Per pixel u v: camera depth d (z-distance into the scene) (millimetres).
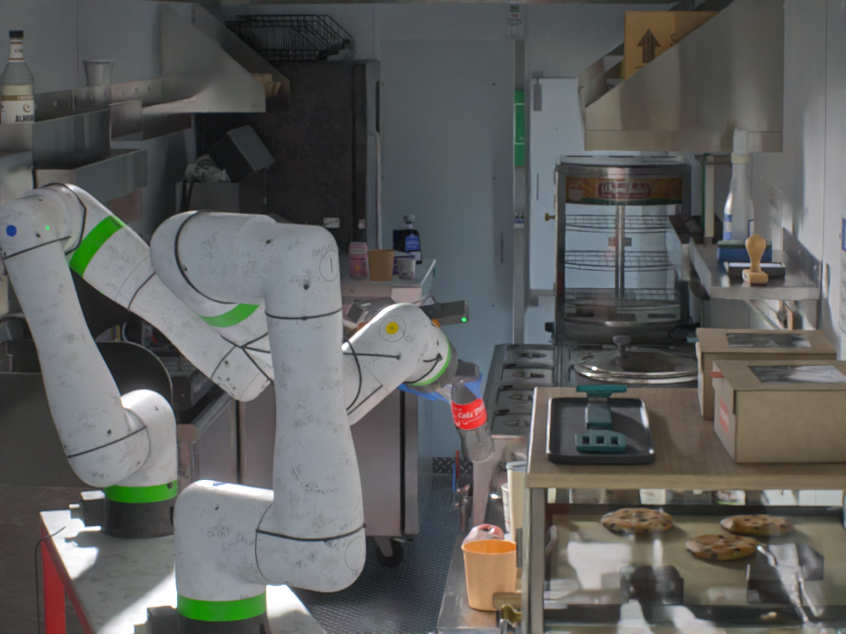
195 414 4932
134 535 3574
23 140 4730
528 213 8026
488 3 7921
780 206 3686
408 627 6181
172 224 2779
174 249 2751
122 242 3542
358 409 3105
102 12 5881
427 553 7061
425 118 8063
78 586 3263
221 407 5125
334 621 6245
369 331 3106
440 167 8086
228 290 2728
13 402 4339
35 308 3389
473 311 8158
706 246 4877
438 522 7506
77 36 5579
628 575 2049
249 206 6915
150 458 3509
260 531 2785
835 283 2933
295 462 2727
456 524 7475
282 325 2690
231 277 2709
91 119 5323
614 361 4154
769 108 3657
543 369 5384
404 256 6884
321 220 7409
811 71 3228
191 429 4807
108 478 3404
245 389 3518
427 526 7446
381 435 6726
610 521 2348
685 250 5078
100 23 5859
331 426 2727
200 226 2752
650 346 5730
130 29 6270
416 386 3214
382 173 8108
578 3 7891
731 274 3235
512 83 8016
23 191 4637
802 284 3127
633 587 2029
